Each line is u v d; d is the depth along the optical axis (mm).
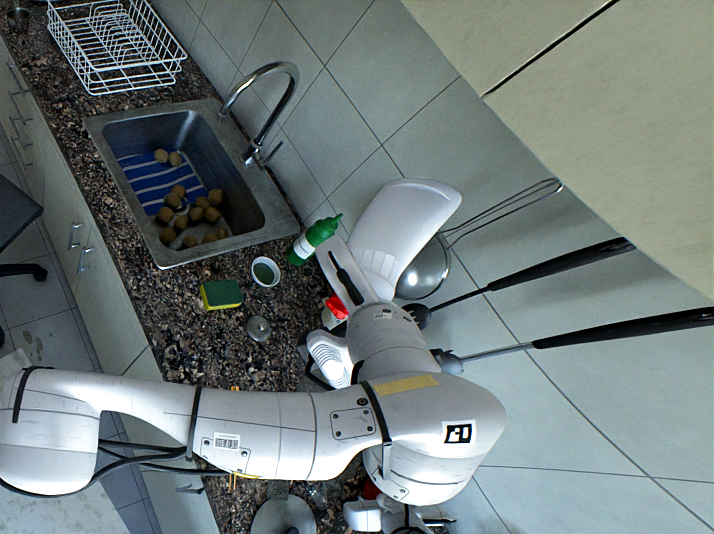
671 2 323
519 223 607
